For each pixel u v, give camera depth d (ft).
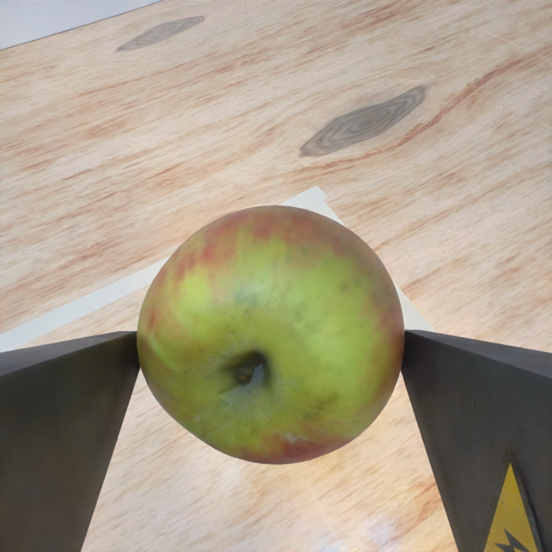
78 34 1.504
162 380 0.382
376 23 1.487
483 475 0.277
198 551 0.742
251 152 1.212
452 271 0.997
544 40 1.400
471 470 0.293
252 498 0.778
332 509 0.765
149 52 1.449
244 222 0.377
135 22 1.533
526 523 0.232
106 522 0.769
